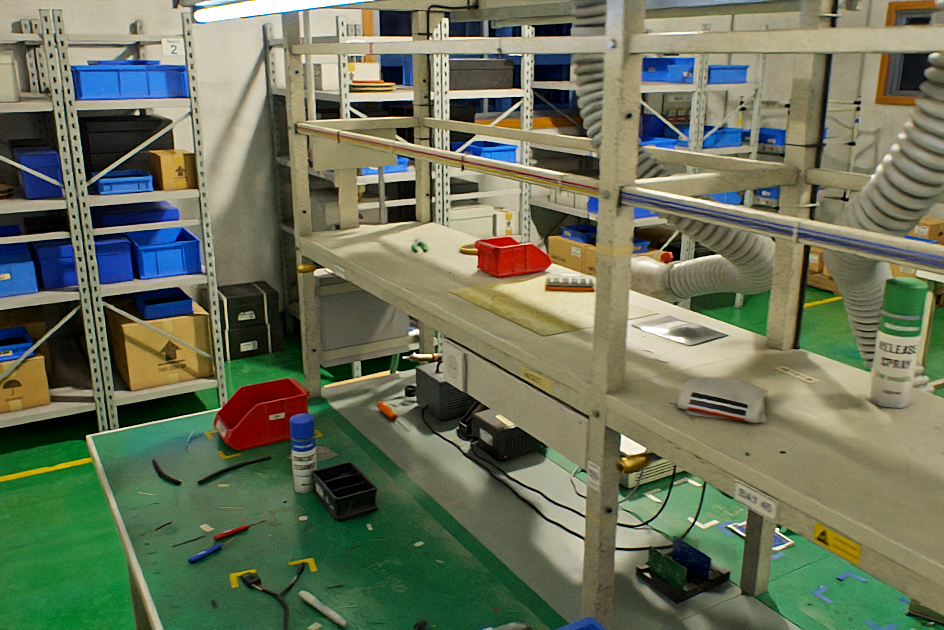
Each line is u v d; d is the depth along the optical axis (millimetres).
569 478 2131
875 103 8126
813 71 1376
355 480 2043
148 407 4578
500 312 1739
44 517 3491
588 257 6039
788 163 1442
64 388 4310
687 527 1907
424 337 2781
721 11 1793
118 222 4470
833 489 1033
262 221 5571
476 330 1649
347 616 1608
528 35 4869
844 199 7568
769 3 1685
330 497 1936
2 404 4000
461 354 1694
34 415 4004
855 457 1115
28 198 3850
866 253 906
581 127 6631
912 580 908
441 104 4711
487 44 1480
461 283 1965
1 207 3718
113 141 4287
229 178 5392
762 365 1444
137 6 4880
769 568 1666
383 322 2739
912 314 1224
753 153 6001
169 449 2289
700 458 1163
